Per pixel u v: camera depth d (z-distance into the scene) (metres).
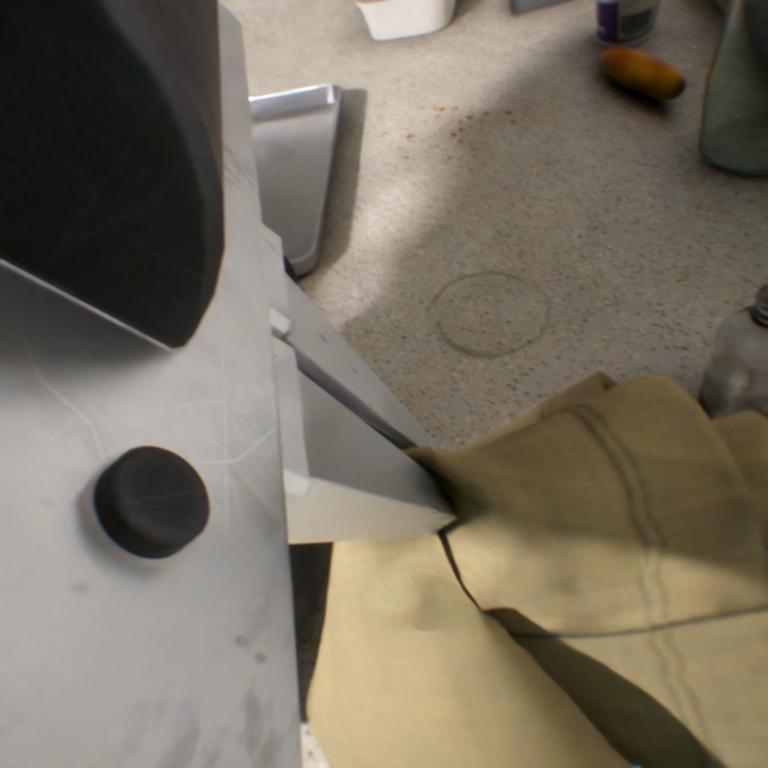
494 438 0.198
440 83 0.611
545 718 0.125
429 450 0.112
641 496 0.112
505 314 0.410
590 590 0.116
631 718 0.144
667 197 0.443
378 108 0.610
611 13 0.551
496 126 0.546
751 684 0.132
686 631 0.124
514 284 0.425
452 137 0.551
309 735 0.284
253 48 0.754
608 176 0.471
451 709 0.127
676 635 0.124
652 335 0.374
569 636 0.125
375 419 0.110
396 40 0.686
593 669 0.134
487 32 0.650
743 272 0.388
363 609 0.129
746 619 0.122
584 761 0.129
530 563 0.110
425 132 0.566
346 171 0.556
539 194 0.477
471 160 0.524
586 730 0.130
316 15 0.772
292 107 0.630
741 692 0.134
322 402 0.092
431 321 0.421
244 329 0.054
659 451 0.113
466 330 0.409
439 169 0.526
